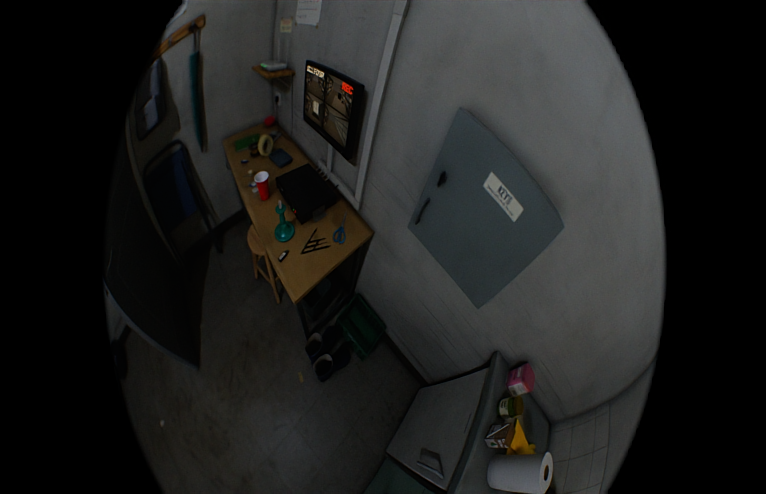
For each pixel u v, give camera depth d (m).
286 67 0.814
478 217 0.453
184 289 0.921
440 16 0.313
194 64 0.369
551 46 0.171
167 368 0.587
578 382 0.398
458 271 0.576
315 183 0.884
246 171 0.832
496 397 0.562
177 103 0.413
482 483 0.383
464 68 0.359
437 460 0.561
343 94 0.582
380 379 1.263
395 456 0.842
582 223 0.290
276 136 1.054
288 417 0.925
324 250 0.772
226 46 0.516
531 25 0.178
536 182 0.347
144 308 0.323
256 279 1.269
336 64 0.609
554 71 0.200
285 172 0.927
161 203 0.556
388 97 0.552
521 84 0.281
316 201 0.825
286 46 0.729
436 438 0.677
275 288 1.167
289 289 0.634
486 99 0.363
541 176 0.344
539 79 0.240
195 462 0.429
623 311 0.203
